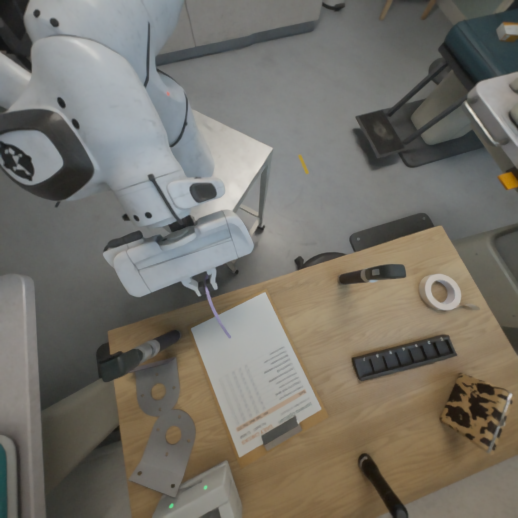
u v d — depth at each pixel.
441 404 0.453
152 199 0.217
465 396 0.429
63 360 1.128
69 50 0.161
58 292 1.218
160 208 0.223
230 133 0.626
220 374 0.459
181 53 1.659
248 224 1.340
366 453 0.428
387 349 0.475
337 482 0.416
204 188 0.238
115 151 0.194
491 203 1.397
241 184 0.582
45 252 1.279
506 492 0.390
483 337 0.489
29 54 1.161
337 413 0.447
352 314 0.499
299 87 1.638
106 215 1.345
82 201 1.368
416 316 0.499
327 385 0.460
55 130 0.179
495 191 1.421
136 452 0.425
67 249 1.285
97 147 0.191
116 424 0.795
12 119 0.176
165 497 0.394
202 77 1.654
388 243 0.546
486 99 0.571
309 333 0.487
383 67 1.702
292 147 1.494
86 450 0.653
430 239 0.550
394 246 0.544
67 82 0.168
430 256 0.538
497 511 0.369
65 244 1.293
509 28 0.978
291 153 1.481
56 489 0.830
